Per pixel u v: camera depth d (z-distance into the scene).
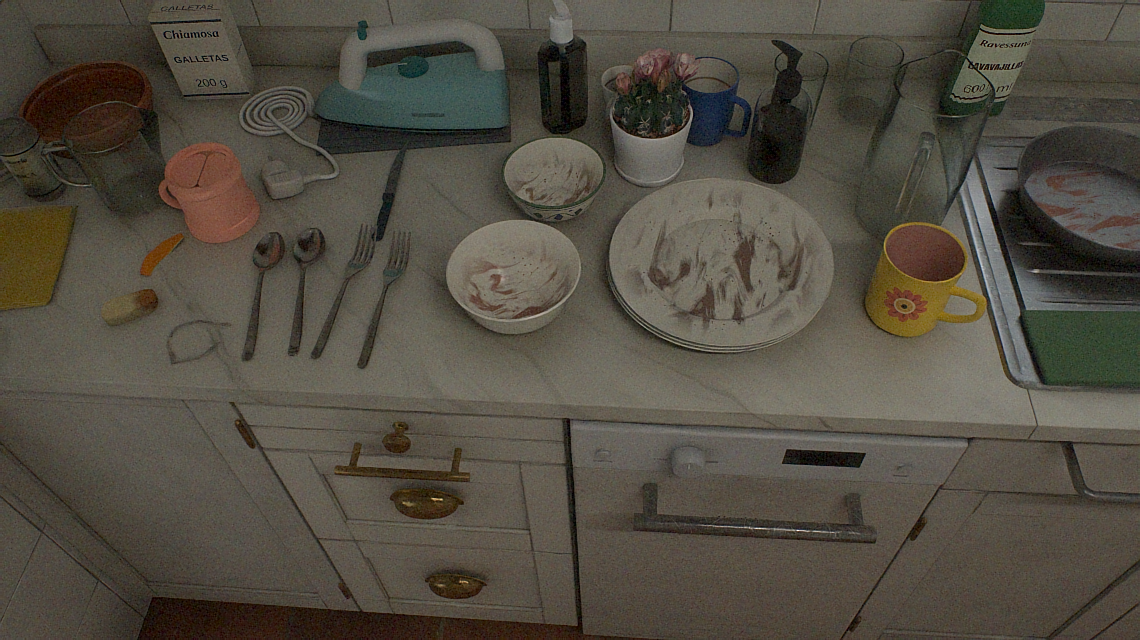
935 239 0.964
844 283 1.040
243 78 1.269
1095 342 0.961
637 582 1.365
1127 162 1.130
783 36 1.245
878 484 1.063
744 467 1.046
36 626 1.404
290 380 0.980
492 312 1.023
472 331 1.014
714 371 0.969
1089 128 1.128
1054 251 1.065
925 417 0.924
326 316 1.035
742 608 1.419
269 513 1.299
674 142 1.089
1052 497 1.084
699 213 1.088
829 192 1.134
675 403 0.945
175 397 1.002
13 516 1.343
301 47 1.313
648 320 0.973
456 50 1.297
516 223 1.024
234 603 1.746
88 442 1.182
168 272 1.087
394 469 1.079
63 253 1.106
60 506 1.342
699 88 1.199
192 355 1.007
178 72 1.259
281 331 1.024
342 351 1.003
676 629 1.520
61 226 1.125
